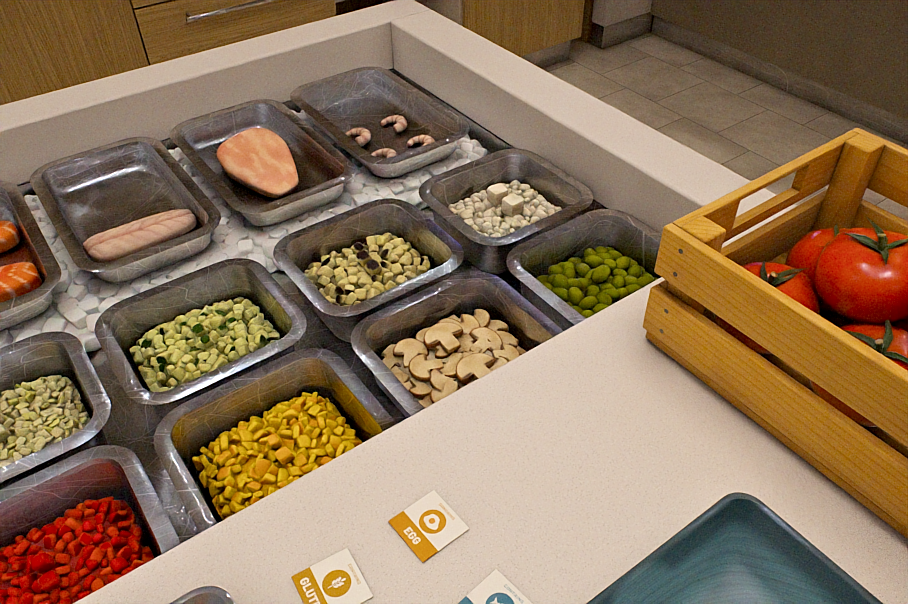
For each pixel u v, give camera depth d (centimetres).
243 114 105.5
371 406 65.3
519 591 47.8
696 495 53.2
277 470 63.2
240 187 96.7
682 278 56.8
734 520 47.3
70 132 98.0
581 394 60.2
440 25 115.7
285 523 51.8
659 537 50.8
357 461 55.6
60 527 59.1
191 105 105.8
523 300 75.3
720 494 53.2
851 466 50.7
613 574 48.8
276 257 80.8
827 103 283.7
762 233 65.5
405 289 76.7
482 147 110.0
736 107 286.9
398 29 116.2
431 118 105.7
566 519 51.8
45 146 97.1
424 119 107.2
